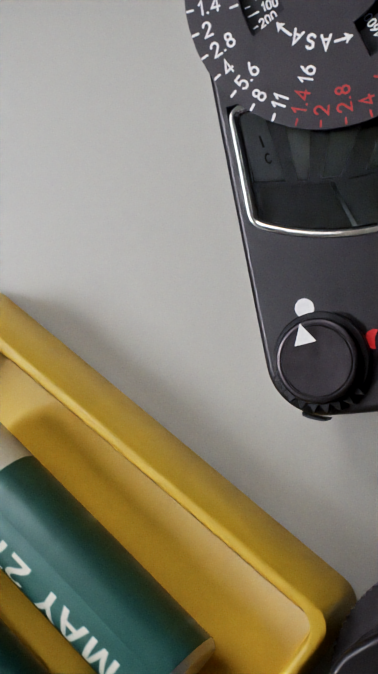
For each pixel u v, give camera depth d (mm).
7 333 170
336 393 139
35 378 166
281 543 160
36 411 182
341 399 141
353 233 140
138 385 177
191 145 172
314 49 140
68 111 180
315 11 140
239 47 144
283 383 142
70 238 181
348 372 139
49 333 180
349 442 164
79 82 179
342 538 164
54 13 181
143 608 161
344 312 141
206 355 172
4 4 184
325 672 166
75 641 163
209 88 170
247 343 169
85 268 180
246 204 146
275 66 142
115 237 178
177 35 172
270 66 142
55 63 181
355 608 152
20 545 165
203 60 146
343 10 138
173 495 157
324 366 140
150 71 174
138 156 175
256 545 155
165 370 175
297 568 156
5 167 185
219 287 171
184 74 172
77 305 181
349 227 141
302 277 143
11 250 185
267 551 155
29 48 183
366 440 162
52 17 181
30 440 183
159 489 174
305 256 143
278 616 167
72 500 170
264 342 146
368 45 138
